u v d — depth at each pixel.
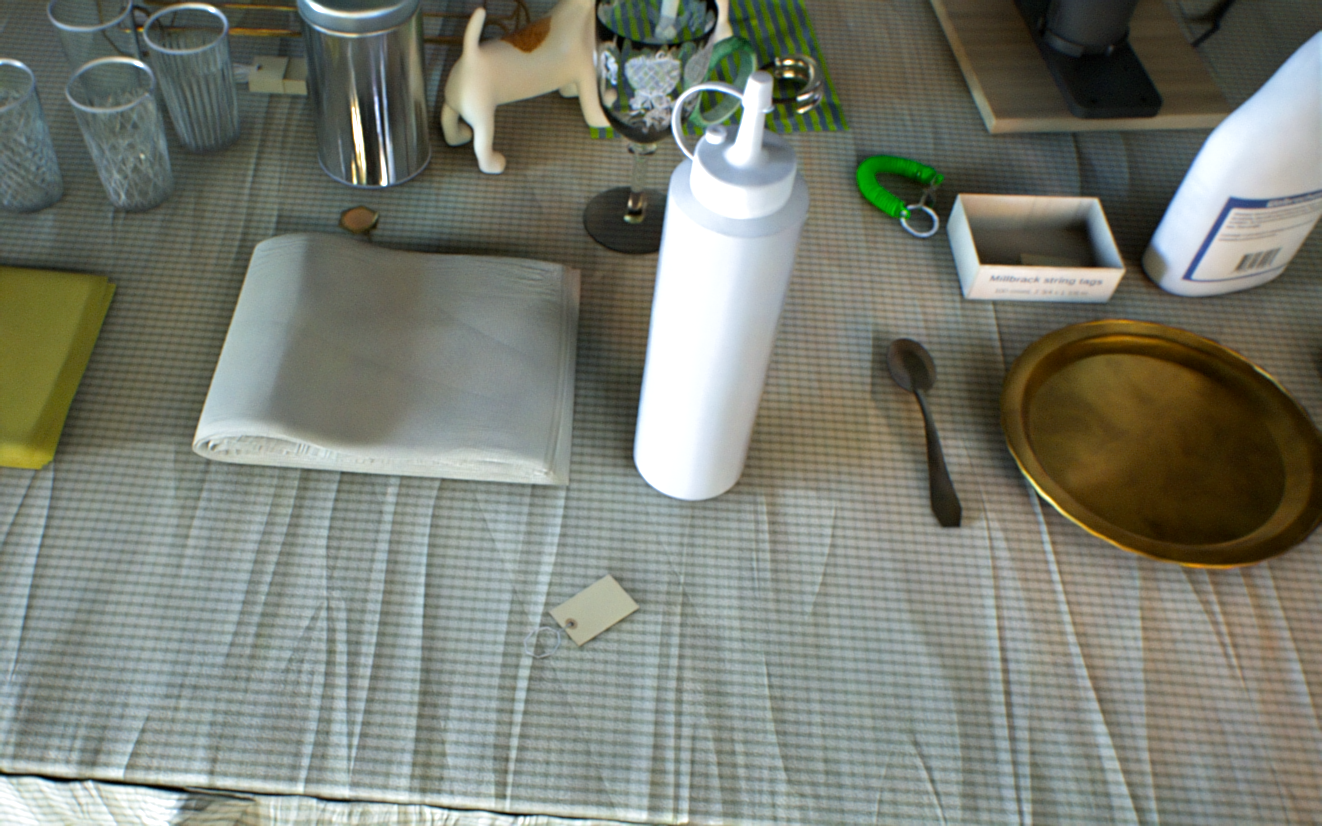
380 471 0.757
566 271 0.832
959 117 0.977
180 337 0.823
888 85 1.000
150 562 0.718
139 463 0.760
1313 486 0.747
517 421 0.758
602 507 0.746
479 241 0.883
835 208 0.911
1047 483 0.745
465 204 0.907
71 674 0.674
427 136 0.918
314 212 0.899
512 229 0.891
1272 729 0.667
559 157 0.939
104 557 0.719
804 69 0.973
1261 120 0.762
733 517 0.744
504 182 0.922
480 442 0.749
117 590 0.706
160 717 0.660
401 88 0.858
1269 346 0.836
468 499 0.748
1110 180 0.935
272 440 0.749
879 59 1.021
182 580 0.711
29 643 0.685
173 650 0.684
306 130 0.954
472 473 0.753
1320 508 0.737
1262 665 0.690
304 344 0.775
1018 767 0.652
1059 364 0.813
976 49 1.009
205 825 0.634
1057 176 0.936
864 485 0.760
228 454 0.751
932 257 0.882
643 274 0.866
